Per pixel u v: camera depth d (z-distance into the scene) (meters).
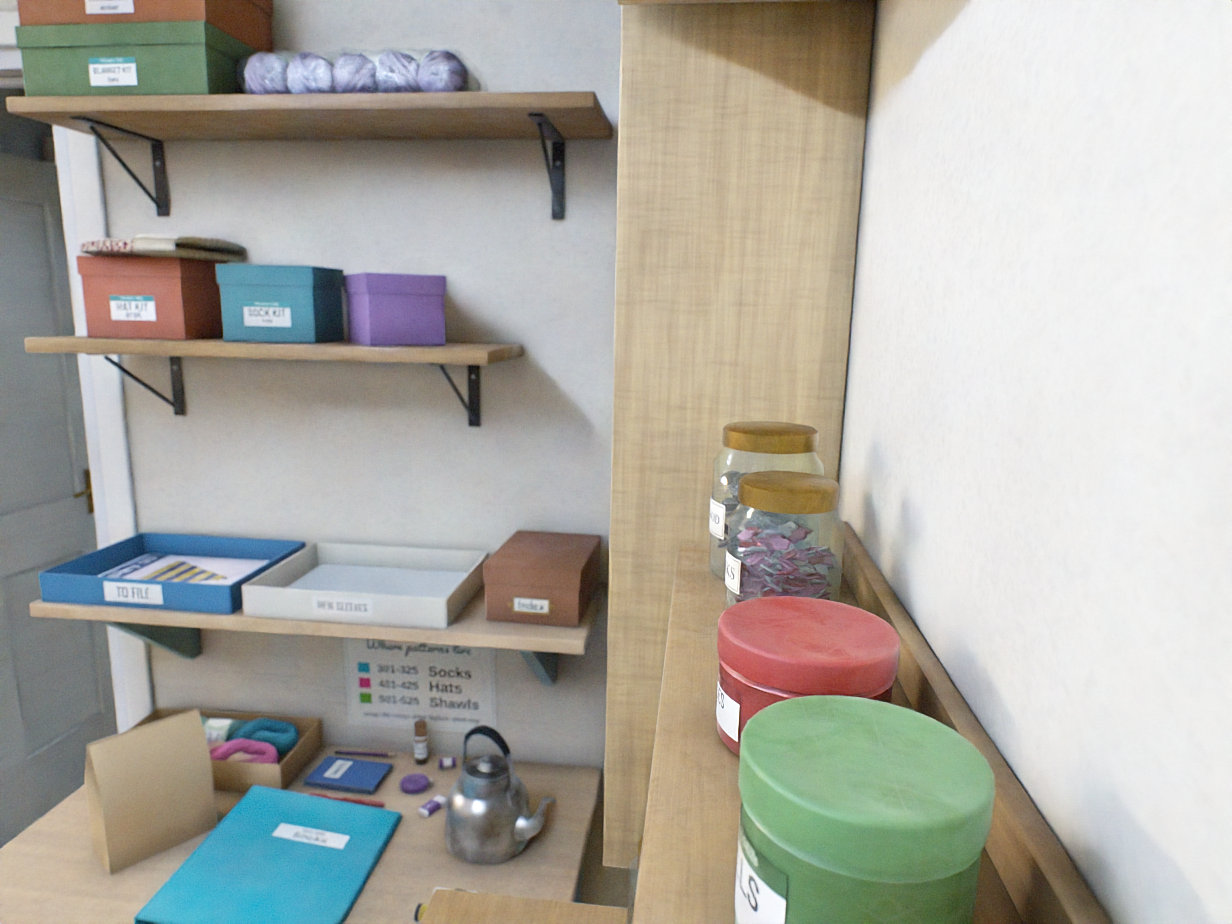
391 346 1.250
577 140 1.350
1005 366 0.388
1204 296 0.235
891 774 0.267
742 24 0.761
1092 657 0.292
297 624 1.279
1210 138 0.236
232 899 1.156
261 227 1.443
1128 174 0.281
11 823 2.433
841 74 0.759
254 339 1.289
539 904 0.934
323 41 1.368
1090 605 0.295
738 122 0.778
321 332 1.306
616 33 1.310
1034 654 0.341
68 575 1.324
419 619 1.263
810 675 0.386
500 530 1.499
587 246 1.381
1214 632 0.224
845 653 0.397
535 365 1.432
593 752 1.564
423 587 1.418
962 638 0.433
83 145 1.439
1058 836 0.312
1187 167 0.246
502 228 1.392
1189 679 0.234
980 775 0.266
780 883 0.262
